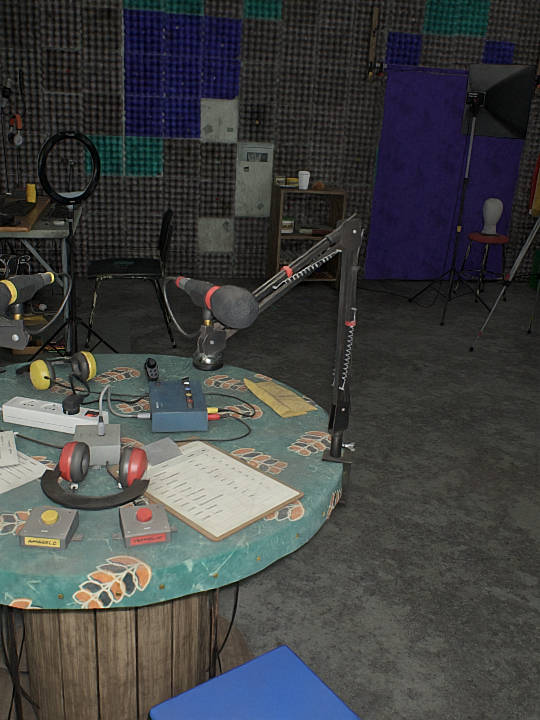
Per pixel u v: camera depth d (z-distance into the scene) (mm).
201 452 1454
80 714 1542
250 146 5745
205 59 5432
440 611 2173
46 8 5105
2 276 4375
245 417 1641
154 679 1546
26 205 4221
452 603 2211
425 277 6299
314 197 5962
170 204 5750
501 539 2561
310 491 1344
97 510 1241
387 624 2105
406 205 6037
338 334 1372
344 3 5497
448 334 4889
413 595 2238
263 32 5440
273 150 5795
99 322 4685
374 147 5914
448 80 5743
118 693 1521
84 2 5145
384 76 5739
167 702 1227
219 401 1718
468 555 2458
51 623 1483
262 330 4735
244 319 1036
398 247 6155
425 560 2417
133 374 1851
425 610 2173
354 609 2160
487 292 6108
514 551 2495
